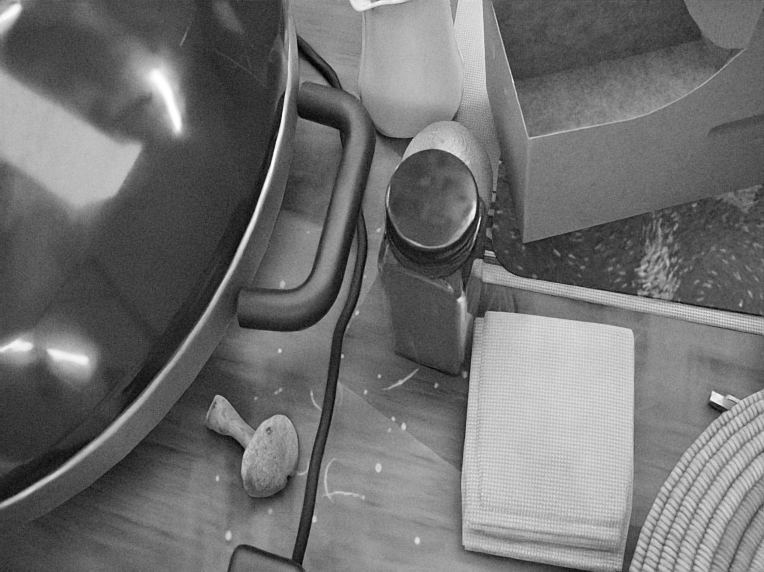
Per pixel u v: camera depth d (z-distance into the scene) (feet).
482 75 1.634
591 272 1.438
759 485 0.985
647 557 1.010
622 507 1.200
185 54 1.230
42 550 1.346
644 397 1.352
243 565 1.081
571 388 1.269
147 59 1.206
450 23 1.465
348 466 1.357
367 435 1.374
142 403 1.195
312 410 1.401
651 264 1.433
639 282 1.422
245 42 1.310
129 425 1.202
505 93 1.346
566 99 1.580
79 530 1.355
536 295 1.443
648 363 1.374
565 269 1.446
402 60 1.439
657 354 1.378
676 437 1.320
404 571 1.282
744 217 1.451
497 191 1.520
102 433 1.168
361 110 1.401
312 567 1.298
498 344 1.315
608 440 1.235
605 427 1.242
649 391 1.355
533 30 1.505
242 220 1.256
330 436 1.380
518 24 1.486
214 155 1.230
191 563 1.317
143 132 1.171
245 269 1.303
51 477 1.159
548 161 1.256
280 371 1.434
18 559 1.344
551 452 1.234
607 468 1.219
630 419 1.250
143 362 1.162
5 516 1.170
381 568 1.288
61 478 1.168
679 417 1.332
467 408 1.376
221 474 1.371
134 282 1.151
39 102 1.145
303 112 1.443
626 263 1.439
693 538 0.983
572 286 1.439
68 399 1.122
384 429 1.376
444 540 1.295
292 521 1.330
